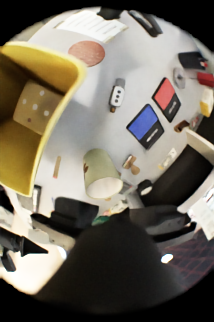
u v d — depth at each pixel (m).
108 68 0.134
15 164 0.112
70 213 0.072
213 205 1.909
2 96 0.058
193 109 0.239
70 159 0.273
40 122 0.175
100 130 0.239
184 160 0.399
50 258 0.986
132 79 0.159
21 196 0.299
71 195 0.396
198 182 0.293
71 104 0.176
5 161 0.095
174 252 1.887
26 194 0.102
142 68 0.136
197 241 1.203
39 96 0.134
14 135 0.130
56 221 0.063
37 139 0.182
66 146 0.242
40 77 0.086
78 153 0.267
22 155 0.133
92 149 0.268
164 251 2.771
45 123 0.182
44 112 0.166
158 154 0.365
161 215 0.056
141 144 0.298
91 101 0.184
